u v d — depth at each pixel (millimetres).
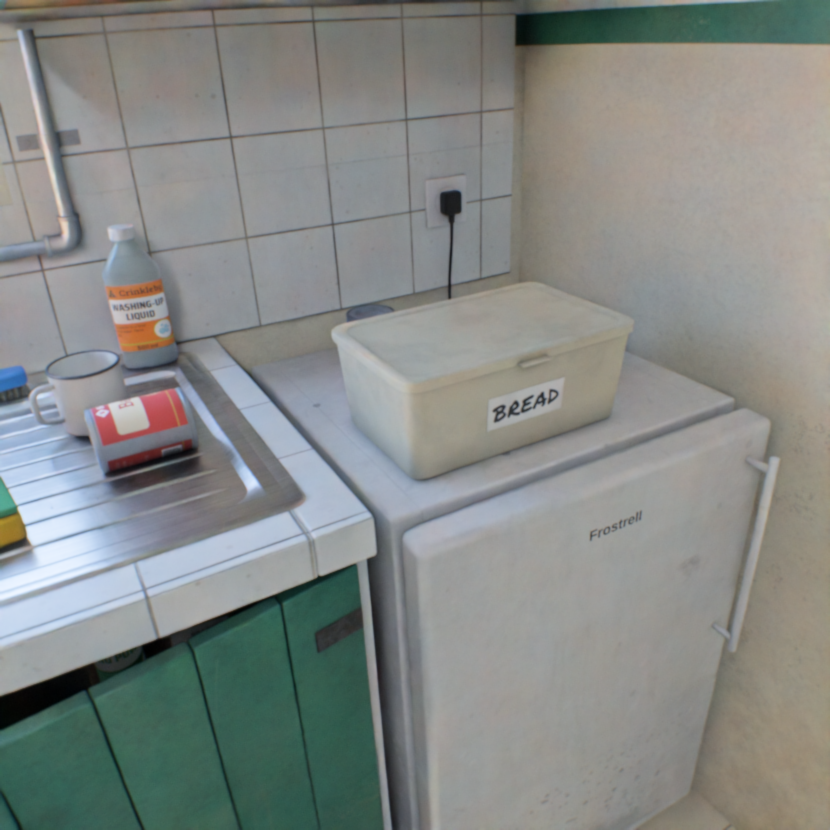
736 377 1058
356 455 920
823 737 1080
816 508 996
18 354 1055
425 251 1321
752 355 1024
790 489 1026
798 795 1154
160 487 787
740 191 972
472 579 797
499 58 1244
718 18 929
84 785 624
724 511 997
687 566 1006
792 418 993
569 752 1050
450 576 777
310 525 706
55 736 589
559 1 1170
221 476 802
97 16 947
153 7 975
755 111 921
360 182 1208
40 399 995
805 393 966
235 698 701
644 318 1188
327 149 1160
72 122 974
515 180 1368
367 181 1213
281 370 1176
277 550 675
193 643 655
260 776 762
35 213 995
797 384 973
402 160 1230
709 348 1088
